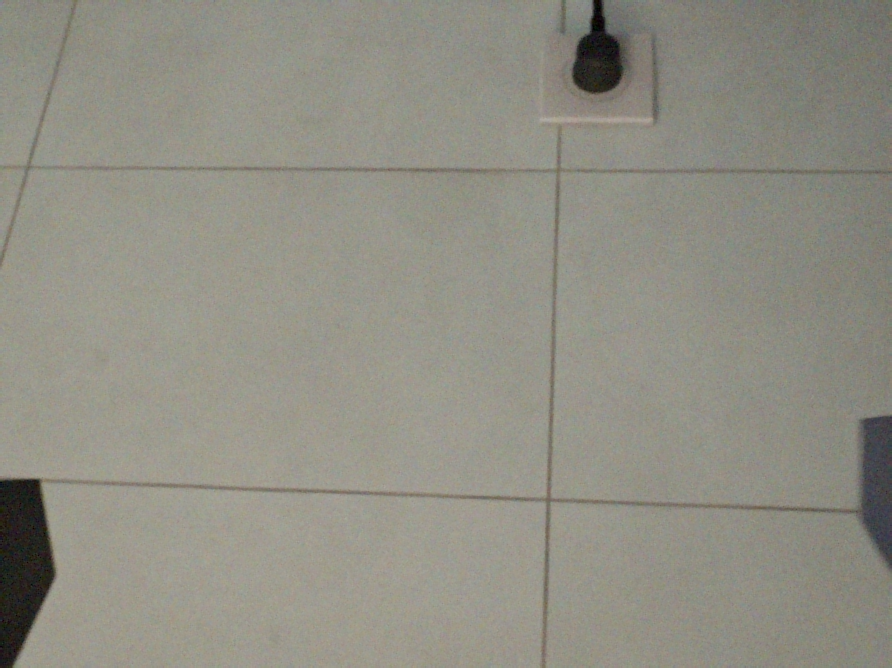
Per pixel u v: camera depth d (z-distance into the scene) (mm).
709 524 721
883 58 877
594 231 828
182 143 900
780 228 815
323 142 888
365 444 767
